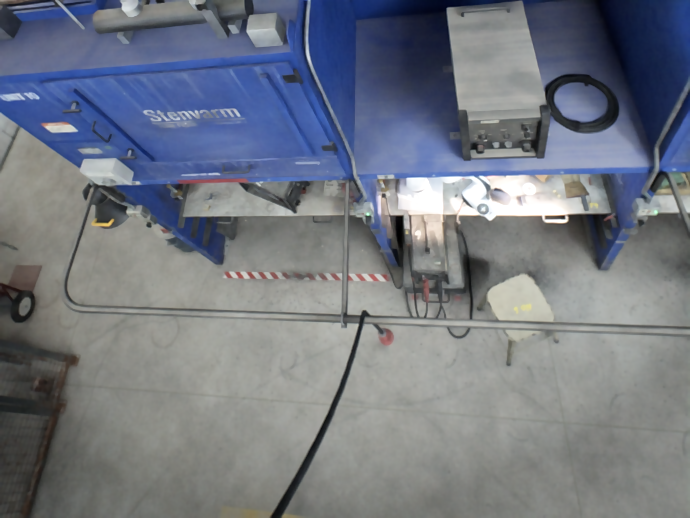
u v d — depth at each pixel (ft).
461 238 13.920
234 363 13.359
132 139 8.684
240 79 6.997
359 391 12.374
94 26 7.079
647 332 6.826
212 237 14.586
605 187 11.095
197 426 12.705
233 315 8.143
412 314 13.098
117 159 9.505
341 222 14.928
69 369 14.212
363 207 10.248
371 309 13.383
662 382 11.212
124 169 9.672
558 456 10.882
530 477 10.787
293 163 8.990
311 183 12.745
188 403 13.051
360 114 10.056
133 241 16.075
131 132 8.505
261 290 14.302
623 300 12.259
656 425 10.824
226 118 7.889
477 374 12.045
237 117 7.839
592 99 9.157
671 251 12.633
